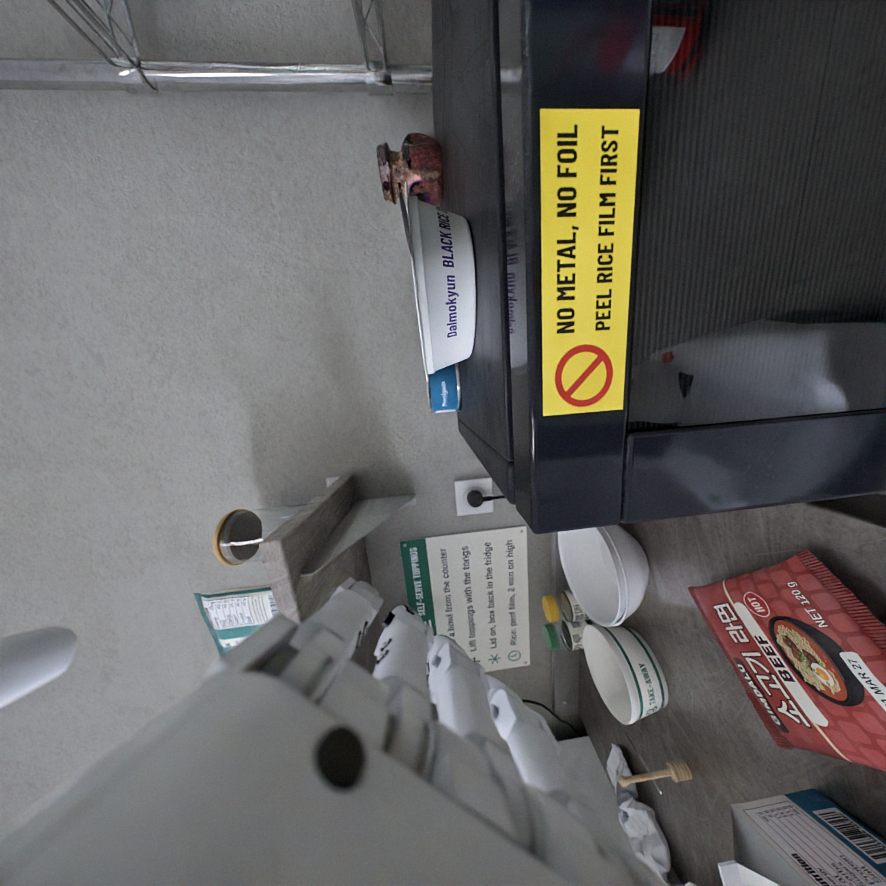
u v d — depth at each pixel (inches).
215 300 19.51
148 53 16.42
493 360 6.31
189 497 22.34
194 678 26.07
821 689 8.61
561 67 3.44
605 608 18.76
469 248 7.17
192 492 22.28
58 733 25.96
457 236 7.08
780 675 9.66
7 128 16.54
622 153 3.69
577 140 3.61
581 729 32.62
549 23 3.33
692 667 14.91
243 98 17.27
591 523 4.94
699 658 14.41
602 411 4.49
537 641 29.07
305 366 21.02
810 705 8.92
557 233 3.83
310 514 15.24
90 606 23.55
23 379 19.44
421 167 12.84
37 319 18.76
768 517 10.70
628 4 3.37
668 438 4.71
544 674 30.17
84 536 22.22
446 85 9.42
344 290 20.15
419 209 6.86
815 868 7.96
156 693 26.03
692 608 14.54
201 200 18.19
